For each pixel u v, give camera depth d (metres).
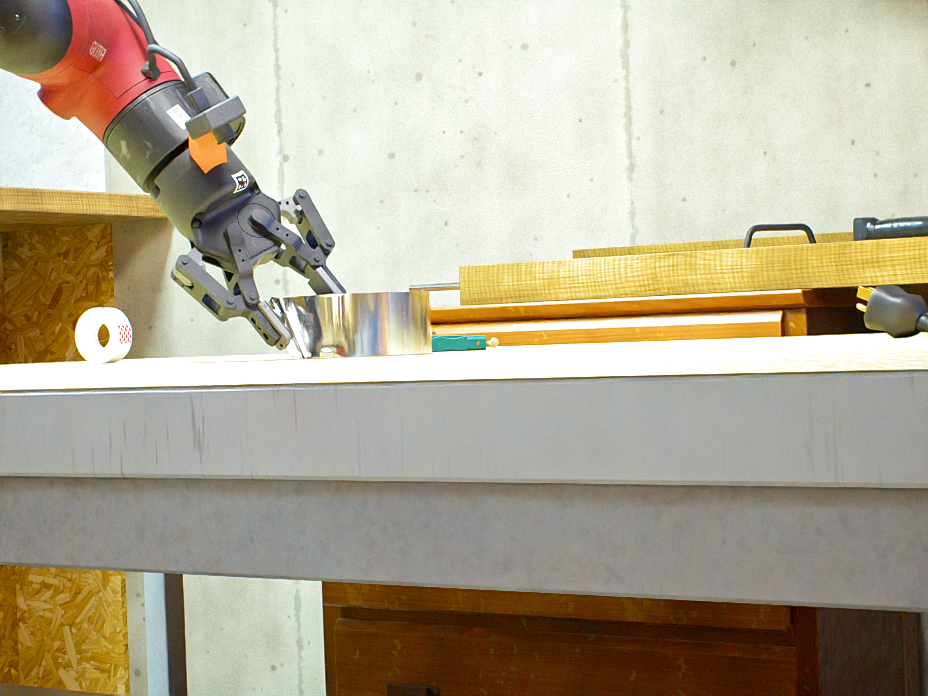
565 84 2.649
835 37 2.426
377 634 2.411
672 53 2.556
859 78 2.410
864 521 0.546
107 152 3.131
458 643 2.342
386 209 2.825
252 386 0.661
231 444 0.665
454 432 0.613
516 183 2.698
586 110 2.631
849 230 2.423
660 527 0.583
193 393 0.675
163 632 2.375
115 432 0.696
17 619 3.265
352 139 2.856
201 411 0.673
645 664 2.198
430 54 2.774
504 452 0.602
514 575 0.613
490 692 2.318
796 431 0.546
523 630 2.297
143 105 1.514
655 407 0.571
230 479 0.680
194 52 3.026
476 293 2.335
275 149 2.939
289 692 2.951
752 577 0.566
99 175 3.131
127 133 1.517
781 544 0.561
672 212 2.562
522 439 0.598
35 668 3.244
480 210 2.733
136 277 3.107
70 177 3.168
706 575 0.575
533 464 0.596
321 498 0.656
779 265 2.111
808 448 0.544
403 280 2.811
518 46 2.690
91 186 3.142
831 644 2.117
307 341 1.518
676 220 2.559
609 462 0.581
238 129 1.583
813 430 0.543
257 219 1.526
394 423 0.626
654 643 2.195
